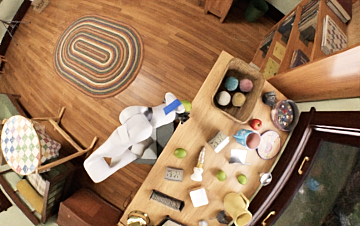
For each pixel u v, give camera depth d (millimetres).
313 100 664
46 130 1510
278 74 718
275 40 1050
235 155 747
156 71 1490
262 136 728
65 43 1484
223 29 1477
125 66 1489
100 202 1390
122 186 1514
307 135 614
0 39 1270
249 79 730
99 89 1491
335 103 481
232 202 652
